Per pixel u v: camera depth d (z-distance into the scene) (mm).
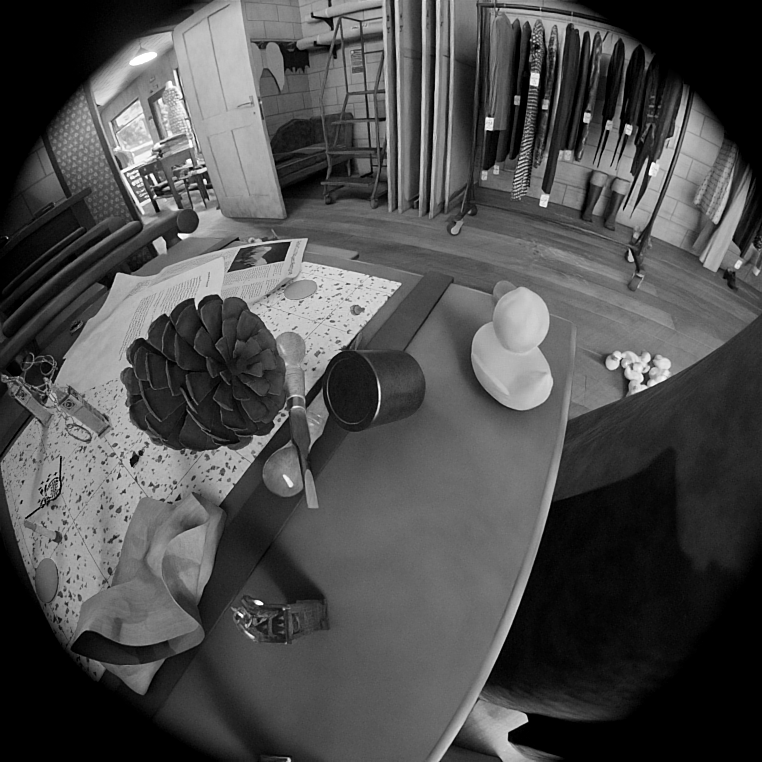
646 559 222
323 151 2650
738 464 155
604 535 305
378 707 111
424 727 101
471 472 204
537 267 1642
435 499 194
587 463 442
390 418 195
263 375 199
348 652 133
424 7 977
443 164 1973
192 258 466
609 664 197
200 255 469
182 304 155
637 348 1181
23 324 322
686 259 1878
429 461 212
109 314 381
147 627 110
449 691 115
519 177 1427
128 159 4004
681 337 1222
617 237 2032
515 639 373
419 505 192
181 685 108
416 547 174
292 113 2644
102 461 212
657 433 300
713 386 228
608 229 2136
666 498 233
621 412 465
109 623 94
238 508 192
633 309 1376
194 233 2456
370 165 2794
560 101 999
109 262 449
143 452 216
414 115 1795
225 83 1488
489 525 179
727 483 161
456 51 1335
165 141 2530
